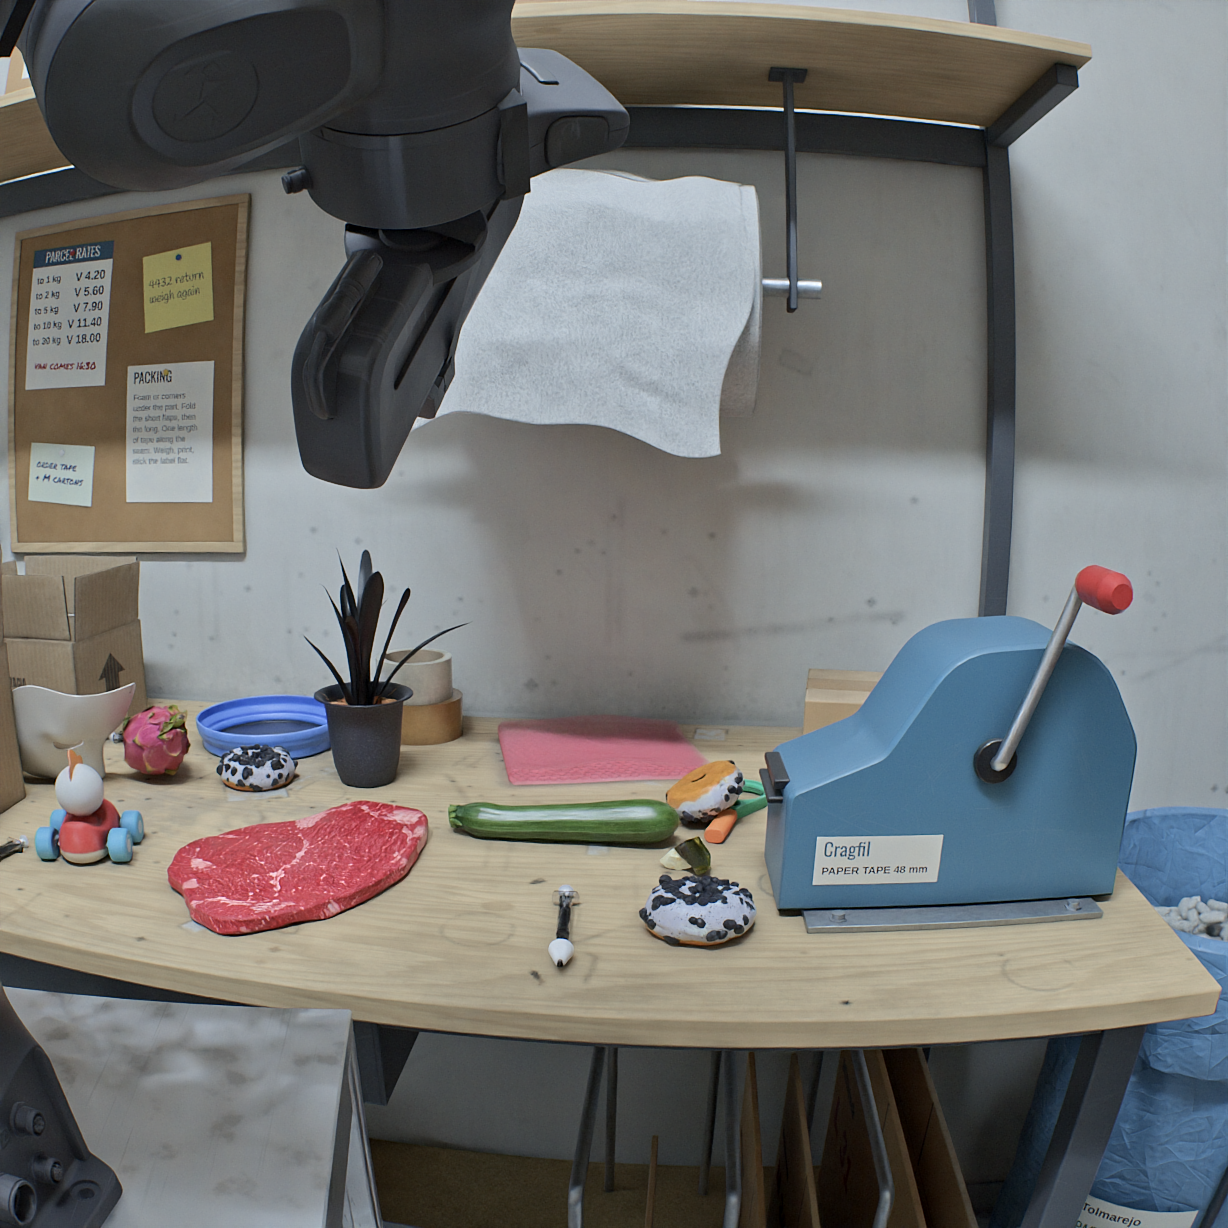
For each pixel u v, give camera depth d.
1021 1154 1.051
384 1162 1.396
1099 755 0.727
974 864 0.748
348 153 0.335
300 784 1.045
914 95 1.014
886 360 1.208
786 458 1.241
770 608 1.276
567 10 0.843
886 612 1.264
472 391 0.919
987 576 1.200
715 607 1.282
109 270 1.260
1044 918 0.727
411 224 0.364
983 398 1.204
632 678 1.308
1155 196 1.127
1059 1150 0.696
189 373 1.276
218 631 1.348
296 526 1.311
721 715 1.306
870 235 1.181
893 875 0.753
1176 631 1.231
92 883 0.769
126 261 1.256
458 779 1.079
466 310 0.470
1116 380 1.181
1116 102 1.107
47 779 1.005
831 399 1.223
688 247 0.919
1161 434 1.186
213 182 1.236
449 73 0.314
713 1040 0.627
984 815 0.741
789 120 0.979
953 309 1.187
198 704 1.333
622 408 0.916
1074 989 0.624
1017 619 0.807
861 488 1.239
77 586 1.075
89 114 0.243
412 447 1.279
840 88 1.021
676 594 1.284
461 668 1.325
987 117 1.055
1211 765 1.258
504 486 1.278
